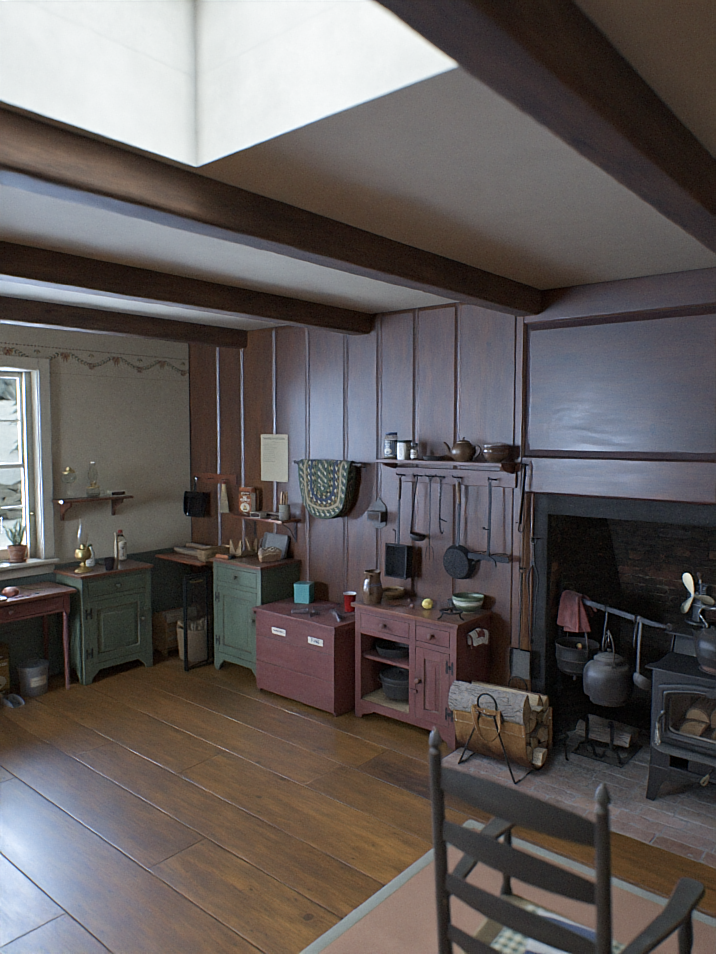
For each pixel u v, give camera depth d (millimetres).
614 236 2869
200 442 6057
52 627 5283
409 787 3631
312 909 2700
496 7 1096
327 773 3778
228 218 2275
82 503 5424
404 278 3039
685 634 3621
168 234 2854
